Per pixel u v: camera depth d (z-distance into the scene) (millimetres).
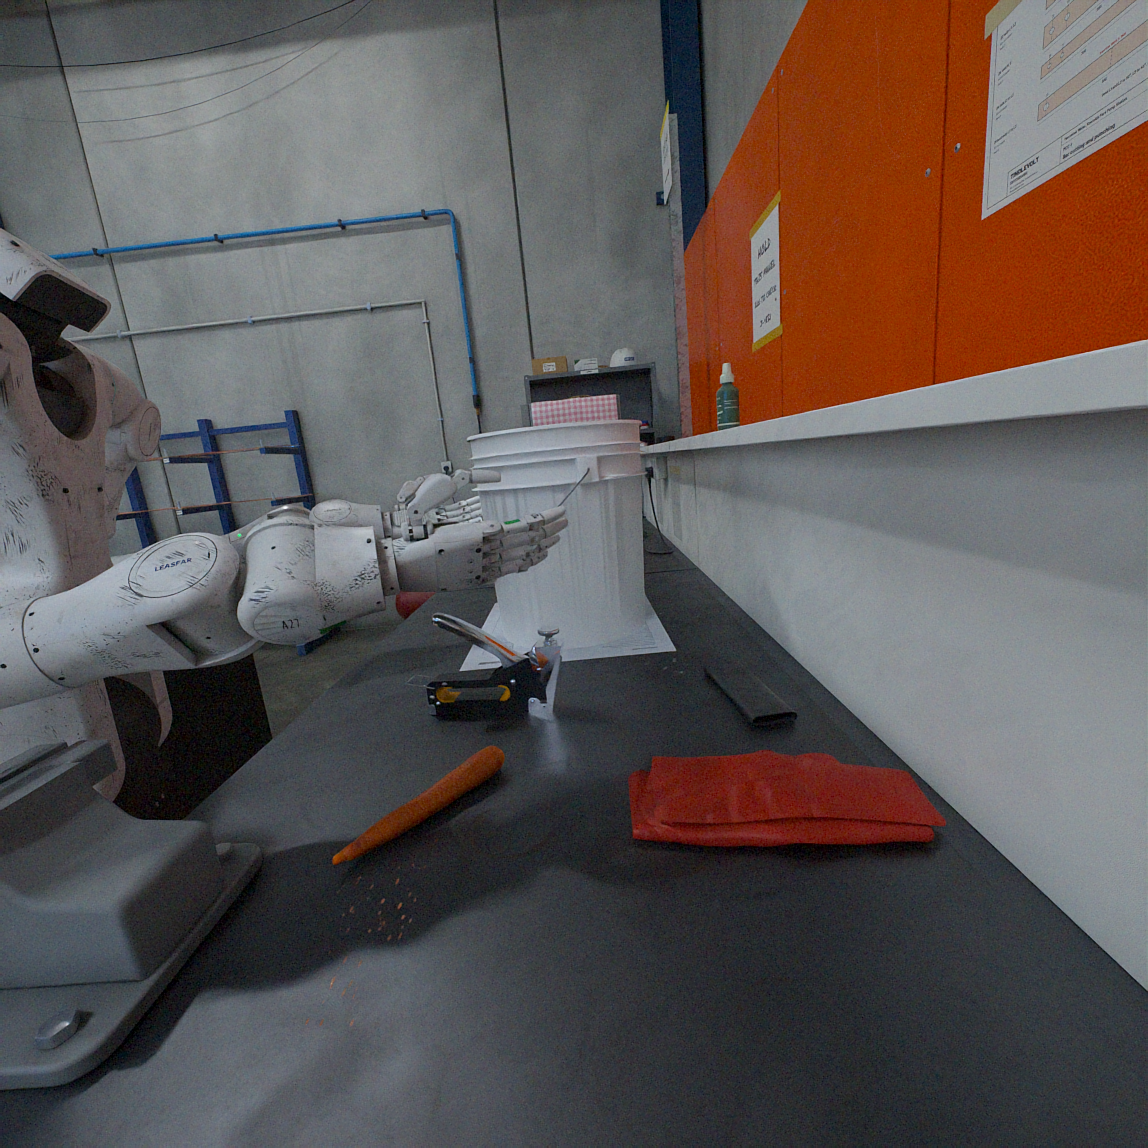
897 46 783
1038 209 576
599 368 3561
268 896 400
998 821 373
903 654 471
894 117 804
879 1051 261
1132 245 484
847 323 996
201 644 450
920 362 796
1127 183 483
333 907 384
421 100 3595
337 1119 255
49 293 545
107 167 3713
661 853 404
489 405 4007
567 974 316
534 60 3535
